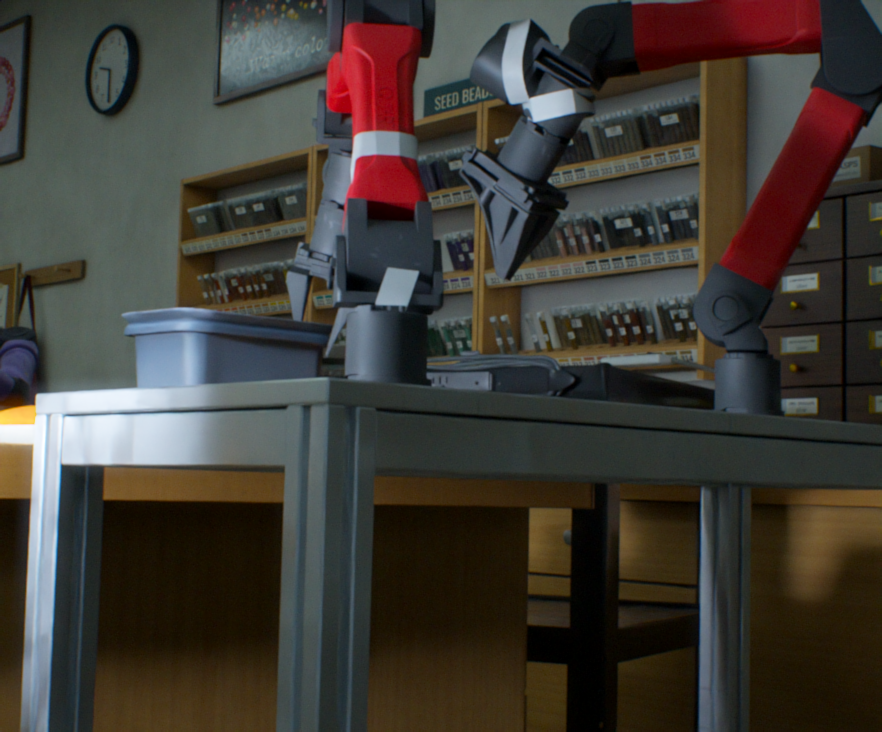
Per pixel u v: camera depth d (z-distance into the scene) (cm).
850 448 129.8
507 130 402.9
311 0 485.8
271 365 156.6
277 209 478.4
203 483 131.5
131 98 571.7
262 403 96.2
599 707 218.0
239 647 138.2
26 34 639.1
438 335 415.3
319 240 160.2
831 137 147.5
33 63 636.3
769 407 146.8
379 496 143.9
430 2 133.0
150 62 563.0
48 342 607.0
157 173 553.1
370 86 127.4
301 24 489.0
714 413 117.0
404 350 115.6
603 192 383.7
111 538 130.4
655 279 368.6
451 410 98.4
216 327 149.5
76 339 589.7
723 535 169.7
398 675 150.0
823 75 147.5
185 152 539.6
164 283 543.5
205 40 535.2
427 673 152.4
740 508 171.2
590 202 386.8
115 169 576.7
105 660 129.5
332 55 475.0
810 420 125.7
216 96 523.0
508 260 158.5
